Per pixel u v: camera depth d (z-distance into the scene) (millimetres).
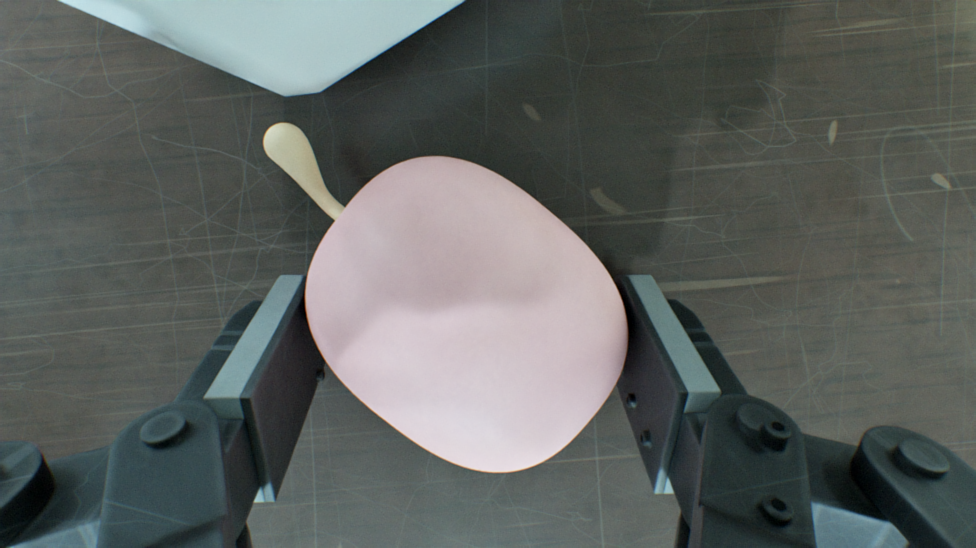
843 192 125
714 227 125
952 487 63
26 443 65
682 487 79
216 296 124
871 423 131
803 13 121
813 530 57
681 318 101
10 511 58
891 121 124
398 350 84
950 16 121
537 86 121
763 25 121
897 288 128
